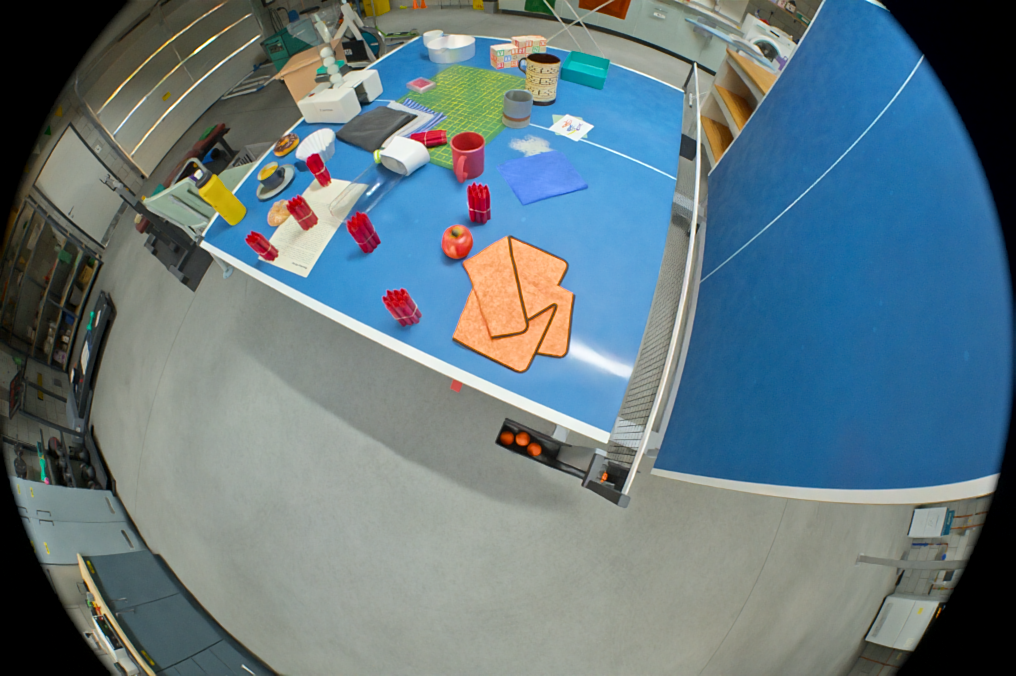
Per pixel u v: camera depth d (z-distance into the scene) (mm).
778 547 1074
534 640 1005
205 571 964
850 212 336
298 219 628
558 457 868
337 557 1100
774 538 1094
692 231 514
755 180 790
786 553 1054
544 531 1168
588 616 1041
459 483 1223
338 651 927
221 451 1203
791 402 444
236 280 1488
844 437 281
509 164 729
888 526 931
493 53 852
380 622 1010
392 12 3034
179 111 1933
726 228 967
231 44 1915
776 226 637
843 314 351
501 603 1067
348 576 1075
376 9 2893
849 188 330
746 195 846
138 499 1016
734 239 886
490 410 1310
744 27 1602
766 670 747
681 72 2353
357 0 1602
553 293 619
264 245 596
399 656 951
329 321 1414
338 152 766
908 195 154
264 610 952
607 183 723
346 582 1065
